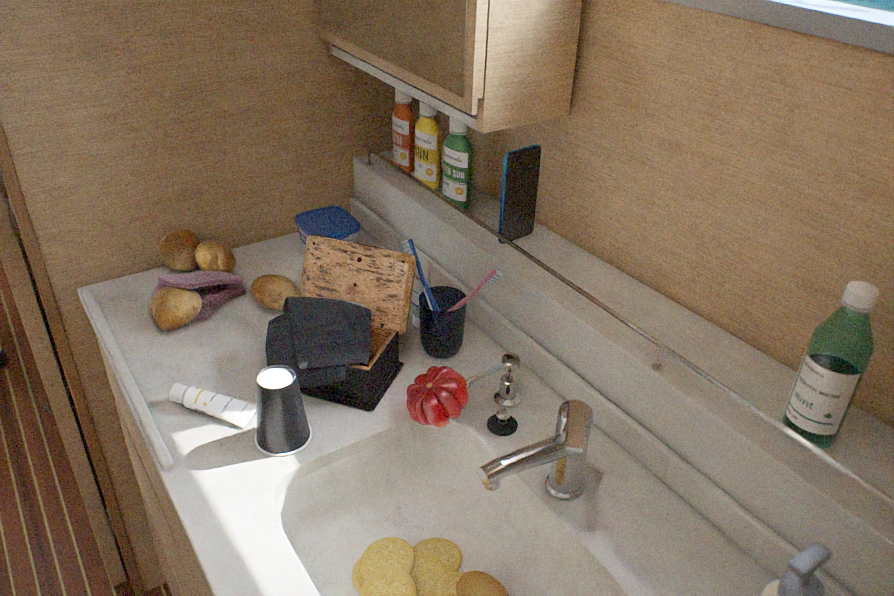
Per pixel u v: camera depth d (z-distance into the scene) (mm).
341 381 1093
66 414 1537
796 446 856
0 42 1131
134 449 1401
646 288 1142
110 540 1753
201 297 1297
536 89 1084
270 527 911
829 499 791
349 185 1603
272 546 887
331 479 1043
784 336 979
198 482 969
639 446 1011
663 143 1047
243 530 906
